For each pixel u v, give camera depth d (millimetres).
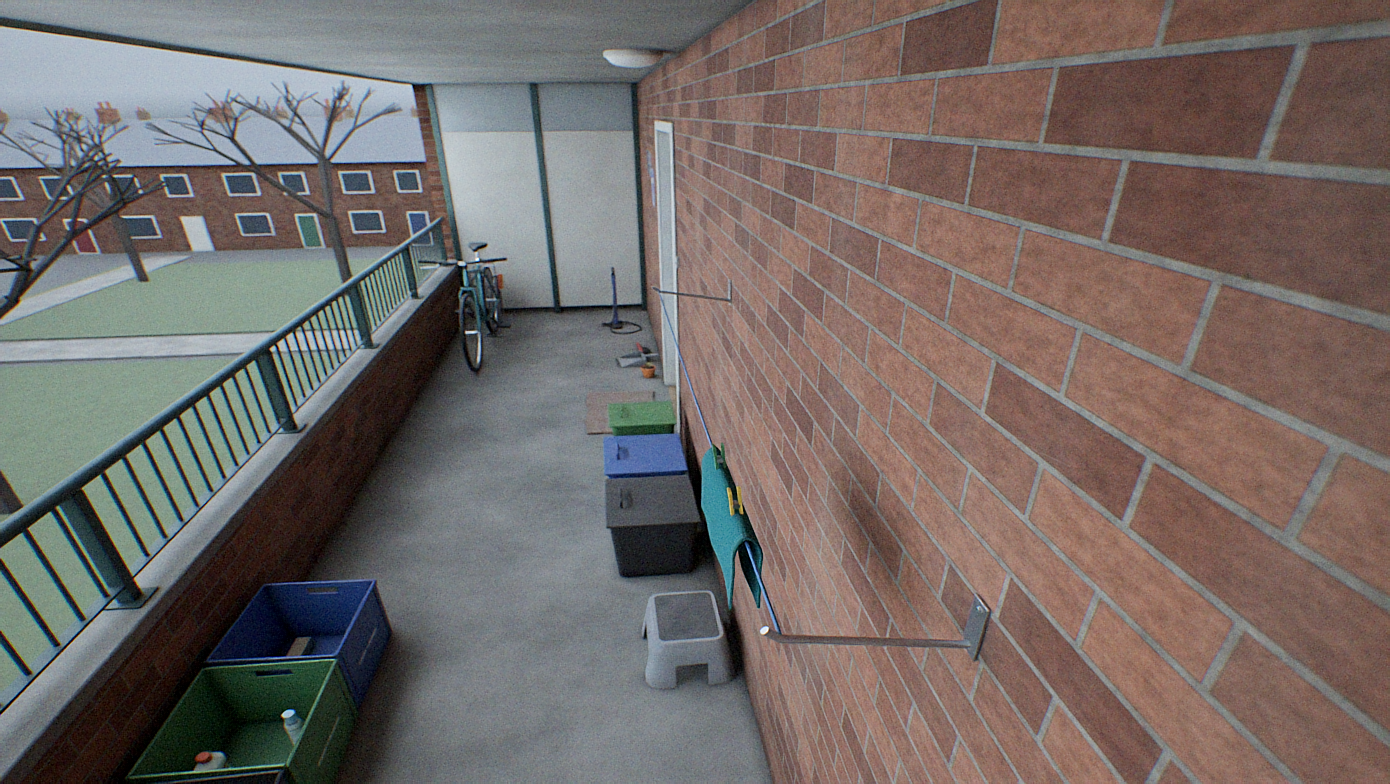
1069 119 552
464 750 2216
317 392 3619
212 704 2180
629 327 6571
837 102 1084
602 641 2686
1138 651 521
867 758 1183
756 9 1554
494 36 2295
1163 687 498
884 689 1077
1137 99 480
